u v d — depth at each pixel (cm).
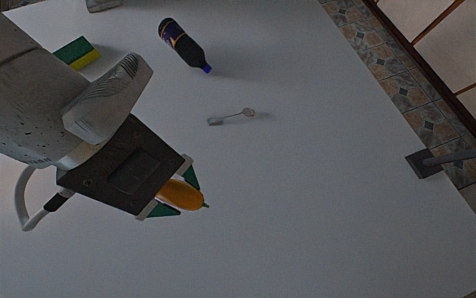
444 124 123.2
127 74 11.9
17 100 9.8
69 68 12.5
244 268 37.0
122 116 10.3
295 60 52.1
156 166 17.4
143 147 17.0
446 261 37.0
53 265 37.6
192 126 46.5
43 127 10.7
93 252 38.3
